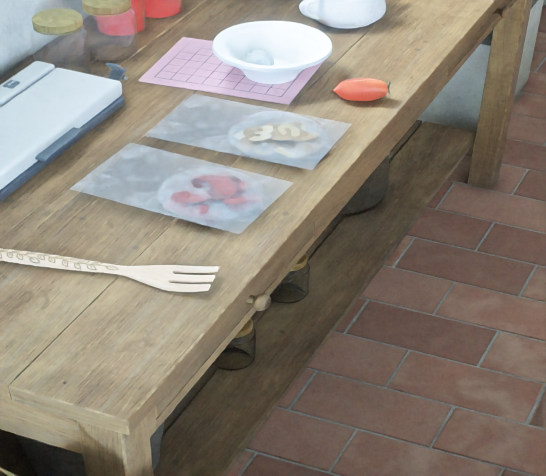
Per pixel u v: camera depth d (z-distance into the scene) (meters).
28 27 2.101
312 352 2.448
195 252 1.686
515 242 3.002
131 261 1.668
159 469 2.194
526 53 3.464
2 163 1.760
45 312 1.581
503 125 3.023
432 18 2.259
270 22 2.098
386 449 2.448
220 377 2.388
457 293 2.844
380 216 2.819
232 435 2.264
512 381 2.608
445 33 2.212
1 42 2.046
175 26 2.222
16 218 1.744
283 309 2.553
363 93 1.984
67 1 2.181
